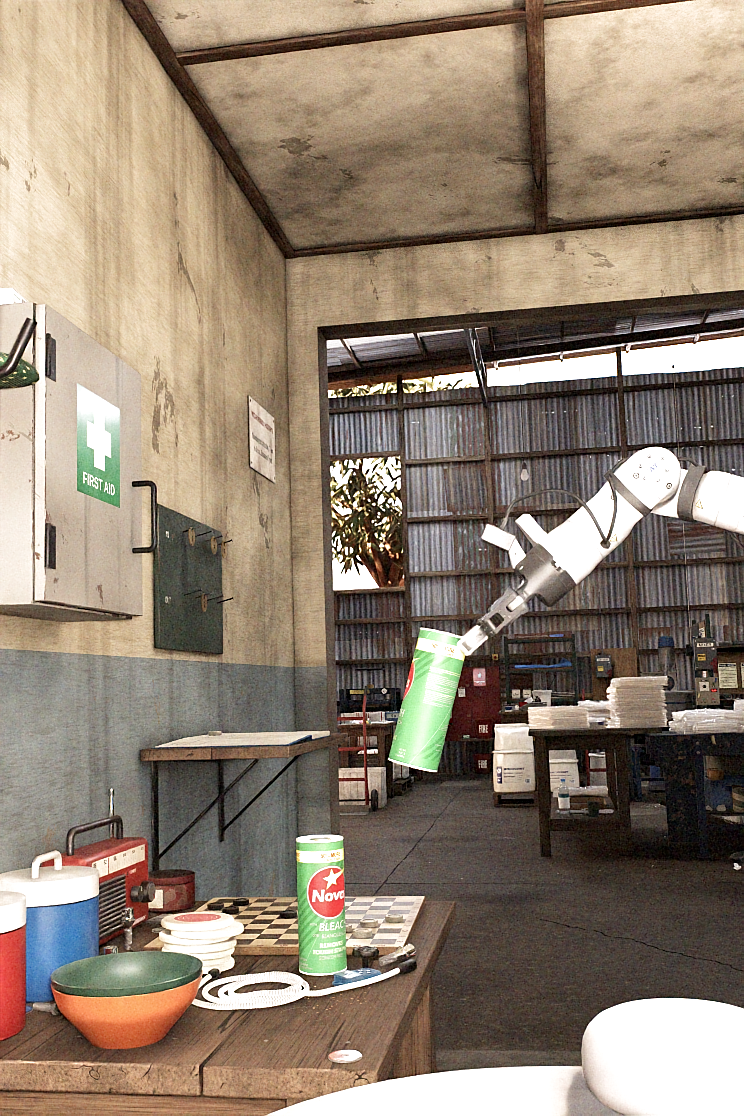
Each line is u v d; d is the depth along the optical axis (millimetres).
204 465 2664
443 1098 161
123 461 1777
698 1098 118
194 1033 1257
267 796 3082
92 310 2042
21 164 1784
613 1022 130
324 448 3610
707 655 10427
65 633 1861
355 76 2612
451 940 4930
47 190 1876
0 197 1709
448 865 7008
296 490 3547
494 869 6801
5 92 1742
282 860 3212
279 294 3533
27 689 1717
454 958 4602
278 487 3388
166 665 2333
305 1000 1379
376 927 1729
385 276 3575
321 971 1497
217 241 2868
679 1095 119
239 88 2646
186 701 2449
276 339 3464
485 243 3531
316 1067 1132
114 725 2045
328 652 3509
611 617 14510
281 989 1434
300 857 1528
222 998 1386
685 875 6384
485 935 5008
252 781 2940
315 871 1513
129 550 1783
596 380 14877
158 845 2220
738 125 2894
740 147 3014
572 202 3326
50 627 1806
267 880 3037
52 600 1499
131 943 1721
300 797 3436
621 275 3447
